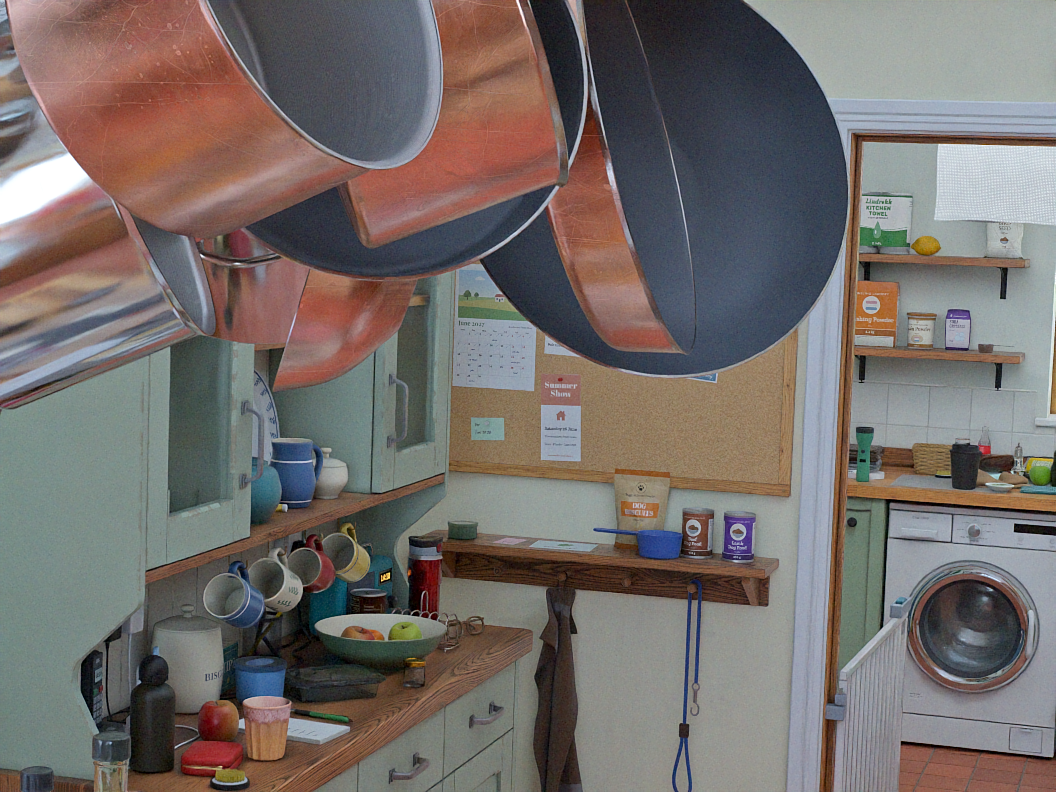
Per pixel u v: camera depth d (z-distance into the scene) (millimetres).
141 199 887
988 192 5908
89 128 863
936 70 4756
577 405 5058
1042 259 7631
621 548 5011
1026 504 7089
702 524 4901
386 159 900
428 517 5215
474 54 1025
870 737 5367
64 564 3349
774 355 4903
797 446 4919
